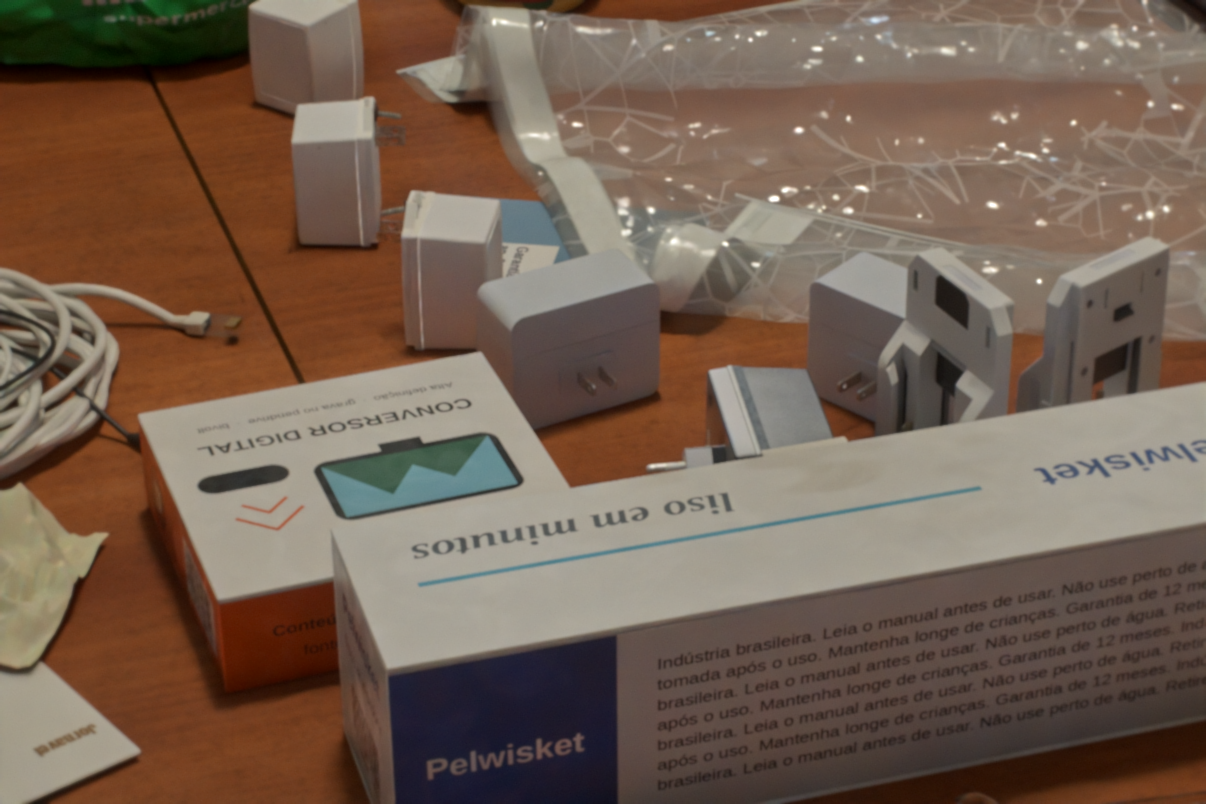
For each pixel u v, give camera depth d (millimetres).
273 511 1375
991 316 1381
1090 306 1411
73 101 1899
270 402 1461
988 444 1316
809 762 1261
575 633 1192
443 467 1407
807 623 1223
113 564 1433
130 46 1915
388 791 1217
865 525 1259
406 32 1990
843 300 1525
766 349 1611
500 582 1224
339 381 1478
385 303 1660
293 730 1316
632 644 1202
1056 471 1296
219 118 1875
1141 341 1451
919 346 1442
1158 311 1449
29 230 1742
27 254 1715
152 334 1631
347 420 1445
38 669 1351
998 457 1306
